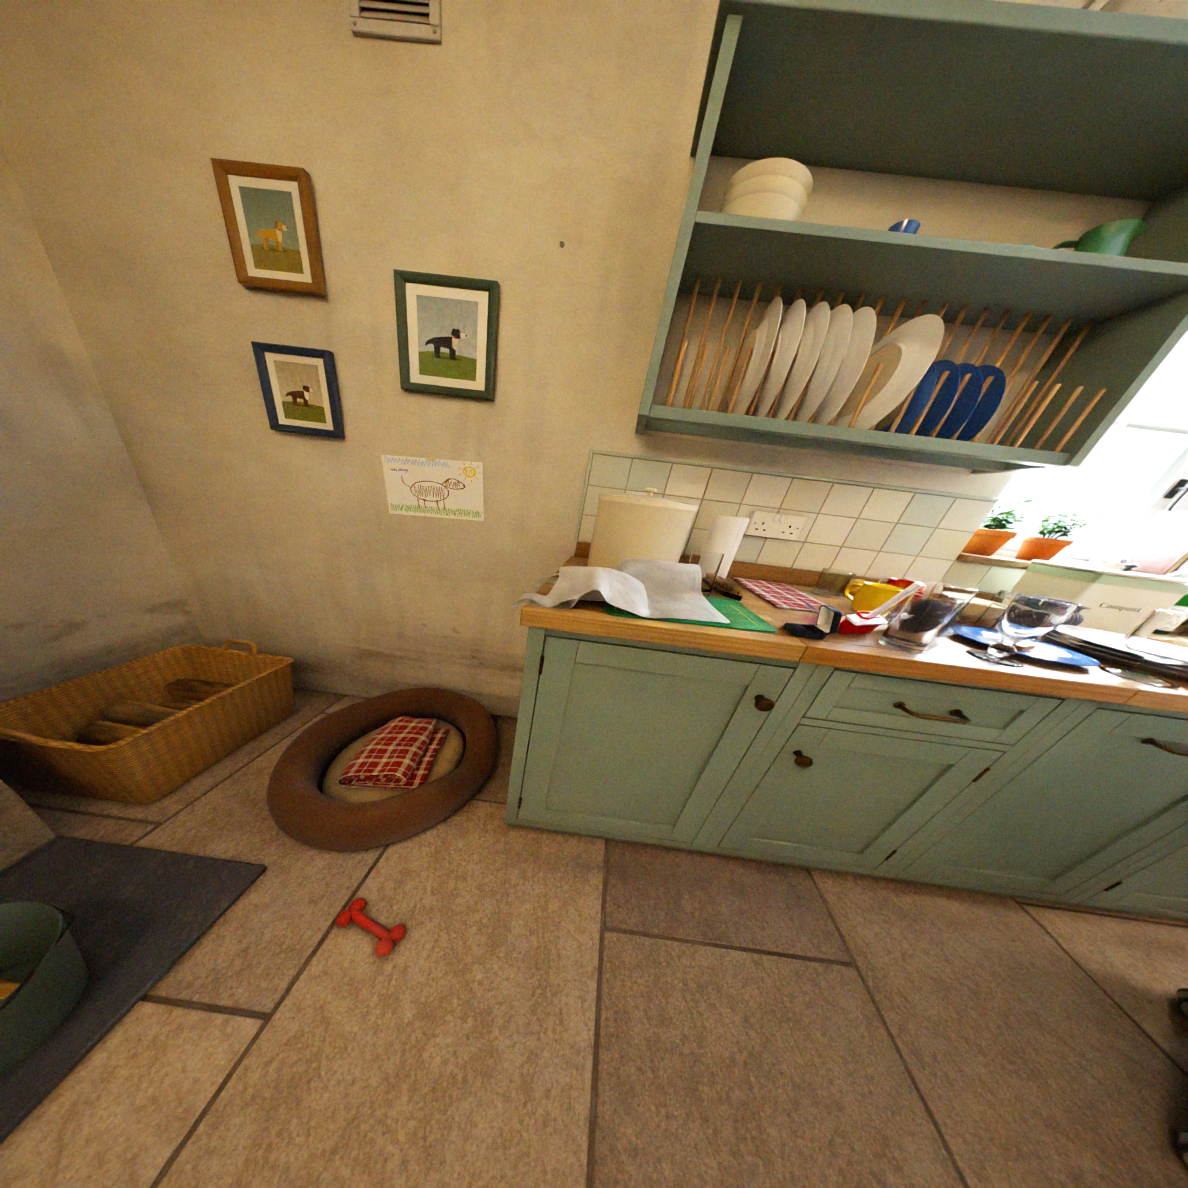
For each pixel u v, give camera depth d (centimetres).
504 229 80.9
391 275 86.3
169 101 75.5
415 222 81.5
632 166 74.8
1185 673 64.0
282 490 113.8
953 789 74.6
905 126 63.0
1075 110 57.7
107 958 66.0
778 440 88.2
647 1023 67.4
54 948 54.9
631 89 69.9
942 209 73.3
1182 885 84.7
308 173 78.0
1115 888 86.2
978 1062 67.7
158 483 116.0
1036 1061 68.8
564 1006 68.3
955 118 60.9
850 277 70.7
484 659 140.0
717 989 73.5
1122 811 74.8
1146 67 51.7
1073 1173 56.8
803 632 61.1
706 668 65.0
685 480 102.4
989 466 87.3
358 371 96.4
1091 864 82.7
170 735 95.6
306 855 89.0
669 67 68.3
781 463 99.0
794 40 53.5
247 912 76.5
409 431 102.6
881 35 51.8
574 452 101.9
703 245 67.0
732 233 63.3
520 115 72.6
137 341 97.3
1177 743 65.5
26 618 99.8
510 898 85.1
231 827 93.4
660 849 101.9
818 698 66.2
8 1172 46.8
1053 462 75.4
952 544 105.1
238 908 77.0
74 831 87.9
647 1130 55.9
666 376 90.5
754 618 68.7
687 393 85.8
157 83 74.4
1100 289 65.8
